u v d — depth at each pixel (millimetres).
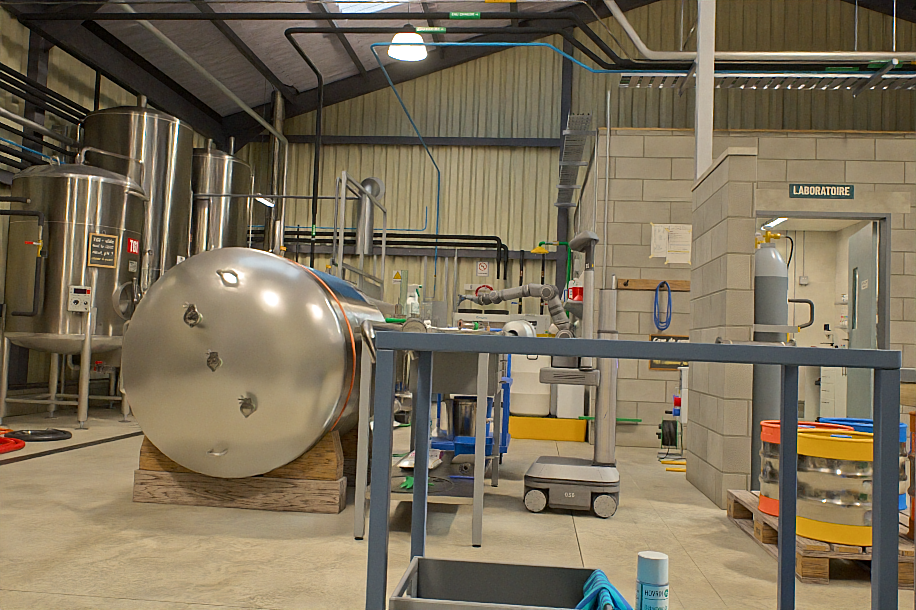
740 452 4416
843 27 12038
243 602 2555
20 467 4896
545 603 1713
